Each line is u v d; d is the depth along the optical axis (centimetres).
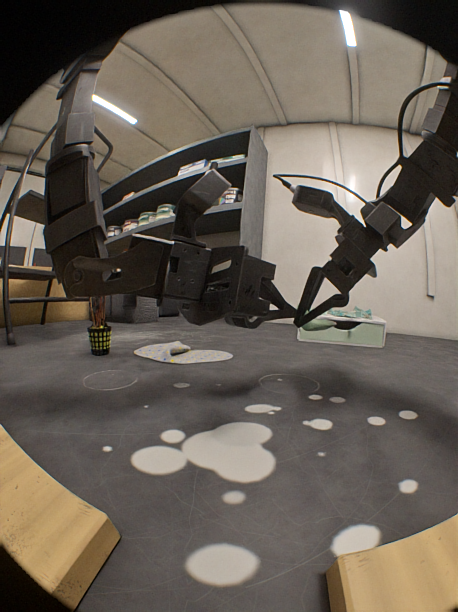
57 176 6.9
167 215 129.0
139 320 91.6
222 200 113.9
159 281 15.1
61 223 8.3
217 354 38.3
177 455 10.9
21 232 92.0
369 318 67.0
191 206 15.2
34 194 26.5
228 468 10.4
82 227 9.1
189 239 15.9
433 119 7.5
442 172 11.4
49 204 7.6
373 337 57.3
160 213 127.6
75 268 10.3
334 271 21.2
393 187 17.5
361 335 58.1
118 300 85.7
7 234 21.0
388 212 17.6
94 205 9.0
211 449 12.1
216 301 14.8
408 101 6.6
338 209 22.3
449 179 11.2
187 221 16.0
